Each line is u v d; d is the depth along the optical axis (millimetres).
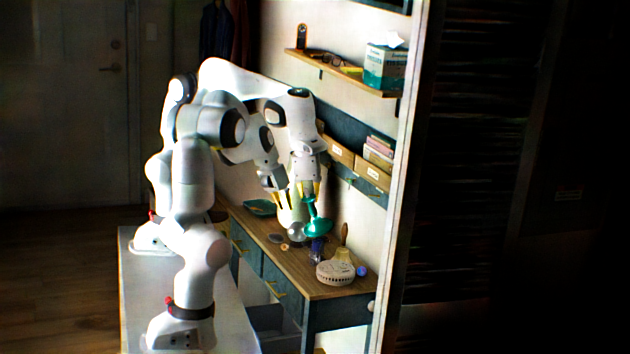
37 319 3573
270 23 3278
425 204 1849
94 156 4861
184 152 1881
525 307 2529
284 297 2573
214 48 3854
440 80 1726
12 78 4444
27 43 4405
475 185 1883
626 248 2449
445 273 1984
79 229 4618
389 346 1989
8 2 4272
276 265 2624
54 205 4868
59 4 4401
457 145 1803
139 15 4625
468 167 1851
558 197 2228
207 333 2116
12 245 4309
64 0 4400
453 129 1788
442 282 2073
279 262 2591
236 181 3923
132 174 5008
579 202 2280
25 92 4515
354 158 2579
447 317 2020
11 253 4210
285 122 2197
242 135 1953
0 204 4713
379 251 2588
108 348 3399
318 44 2861
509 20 1727
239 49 3390
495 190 1902
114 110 4795
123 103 4803
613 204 2455
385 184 2400
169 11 4697
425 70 1683
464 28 1694
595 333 2589
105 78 4688
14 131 4574
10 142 4590
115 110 4798
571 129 2137
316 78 2908
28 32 4383
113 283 3996
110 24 4570
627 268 2697
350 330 2860
